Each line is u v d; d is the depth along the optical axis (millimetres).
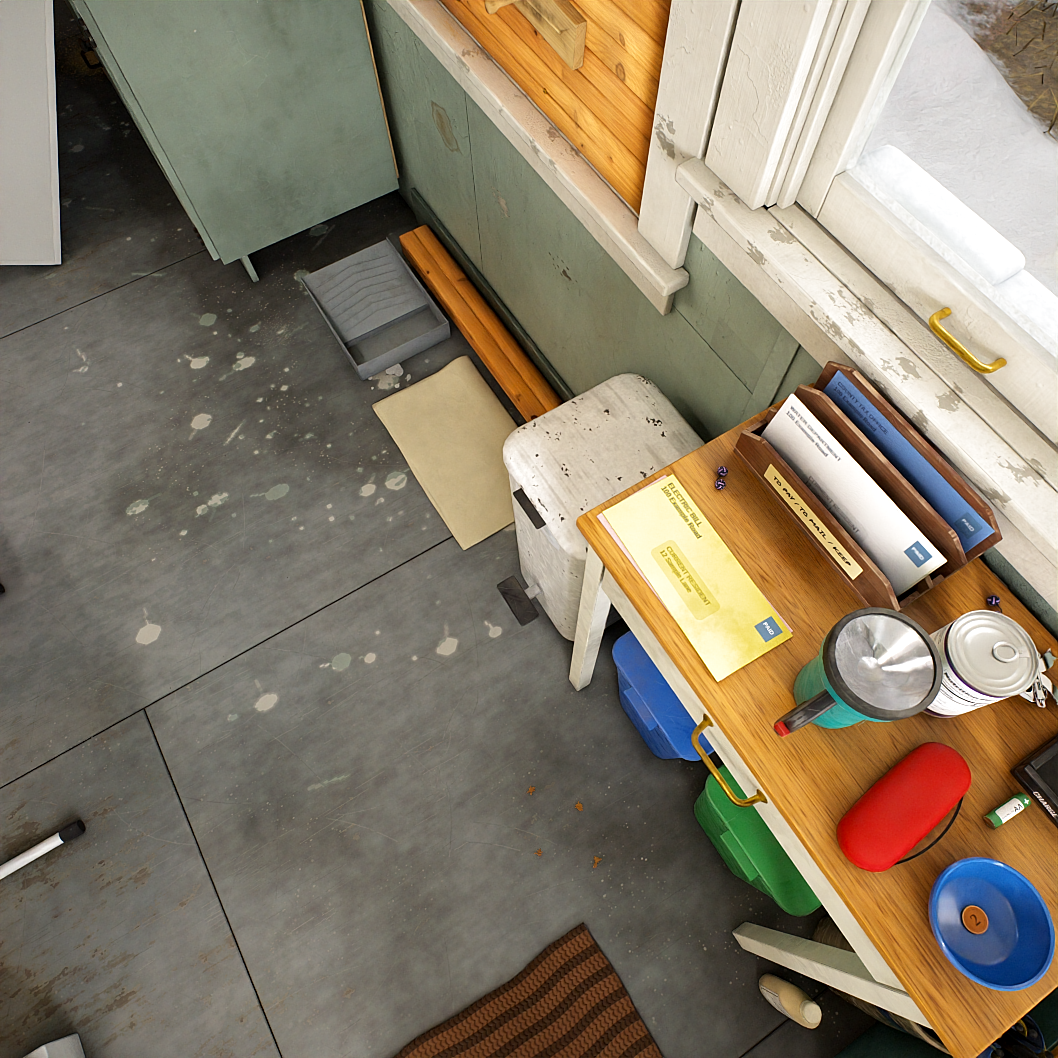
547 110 1281
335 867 1536
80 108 2512
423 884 1521
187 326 2123
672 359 1330
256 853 1549
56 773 1621
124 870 1539
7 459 1950
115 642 1741
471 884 1520
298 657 1720
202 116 1736
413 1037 1413
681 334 1260
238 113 1775
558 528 1207
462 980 1450
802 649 838
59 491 1908
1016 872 705
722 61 848
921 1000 699
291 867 1537
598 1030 1408
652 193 1093
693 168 957
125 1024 1427
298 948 1476
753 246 909
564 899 1506
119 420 1995
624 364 1515
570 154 1255
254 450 1951
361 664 1711
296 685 1693
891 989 803
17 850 1558
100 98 2532
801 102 801
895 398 826
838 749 793
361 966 1462
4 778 1618
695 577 872
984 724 801
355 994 1443
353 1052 1404
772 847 1199
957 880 733
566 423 1274
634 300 1344
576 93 1176
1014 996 698
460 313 2009
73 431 1983
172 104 1680
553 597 1546
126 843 1560
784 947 1169
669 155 1013
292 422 1985
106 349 2093
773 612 853
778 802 773
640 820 1566
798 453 869
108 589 1796
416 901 1508
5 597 1791
